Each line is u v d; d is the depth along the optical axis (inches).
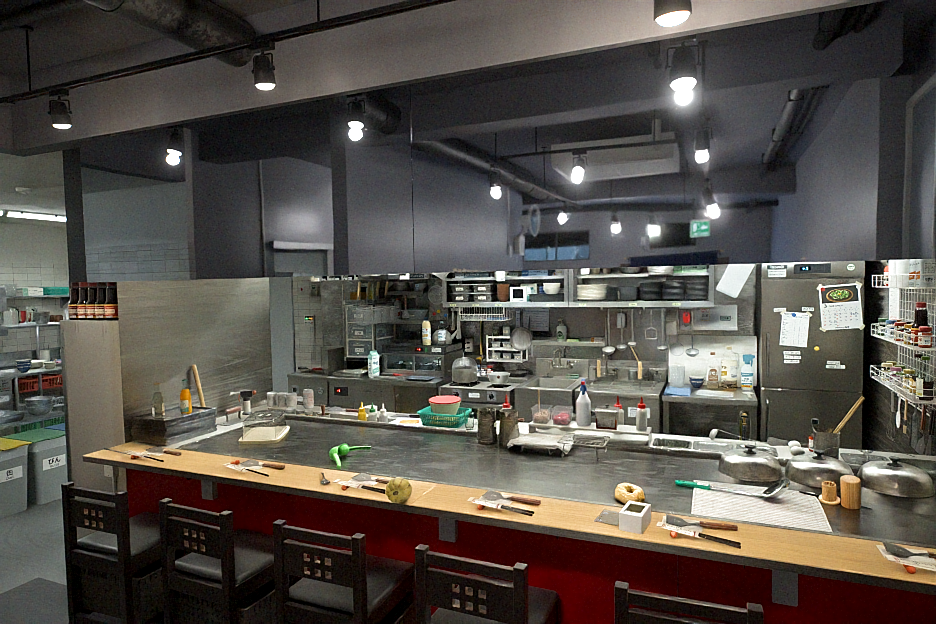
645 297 172.06
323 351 230.55
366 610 78.18
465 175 84.36
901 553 64.71
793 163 67.96
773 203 69.00
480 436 113.71
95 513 98.20
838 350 154.83
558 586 83.81
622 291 174.30
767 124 68.80
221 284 142.27
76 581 101.71
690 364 177.82
